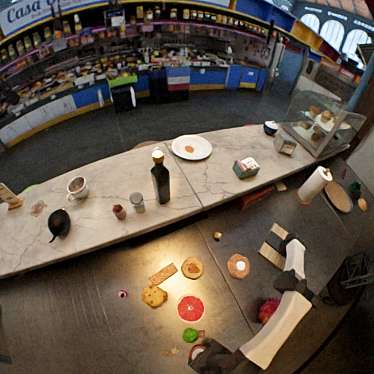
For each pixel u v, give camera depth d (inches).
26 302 17.10
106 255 24.16
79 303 19.17
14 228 18.07
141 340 17.10
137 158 26.90
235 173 25.59
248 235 26.94
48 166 84.94
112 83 97.57
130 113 120.28
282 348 36.54
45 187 23.01
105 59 112.30
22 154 94.70
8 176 80.57
